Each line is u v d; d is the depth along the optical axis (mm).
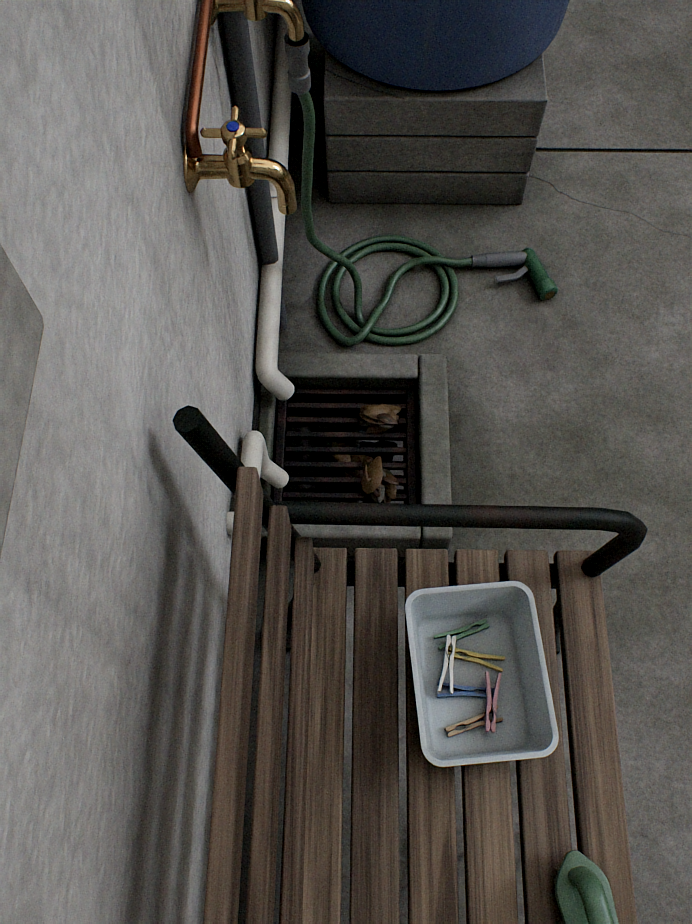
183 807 991
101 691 671
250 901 777
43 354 542
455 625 1131
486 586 1069
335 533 1533
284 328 1836
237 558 804
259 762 826
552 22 1666
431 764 1065
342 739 1078
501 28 1577
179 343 943
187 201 976
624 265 1906
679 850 1426
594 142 2051
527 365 1804
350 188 1933
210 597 1155
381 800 1048
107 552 684
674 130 2066
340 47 1688
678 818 1446
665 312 1855
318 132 2068
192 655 1035
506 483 1695
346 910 1393
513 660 1111
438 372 1665
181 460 960
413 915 997
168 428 894
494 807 1044
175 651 939
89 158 627
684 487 1690
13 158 492
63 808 587
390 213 1967
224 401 1254
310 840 1030
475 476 1702
